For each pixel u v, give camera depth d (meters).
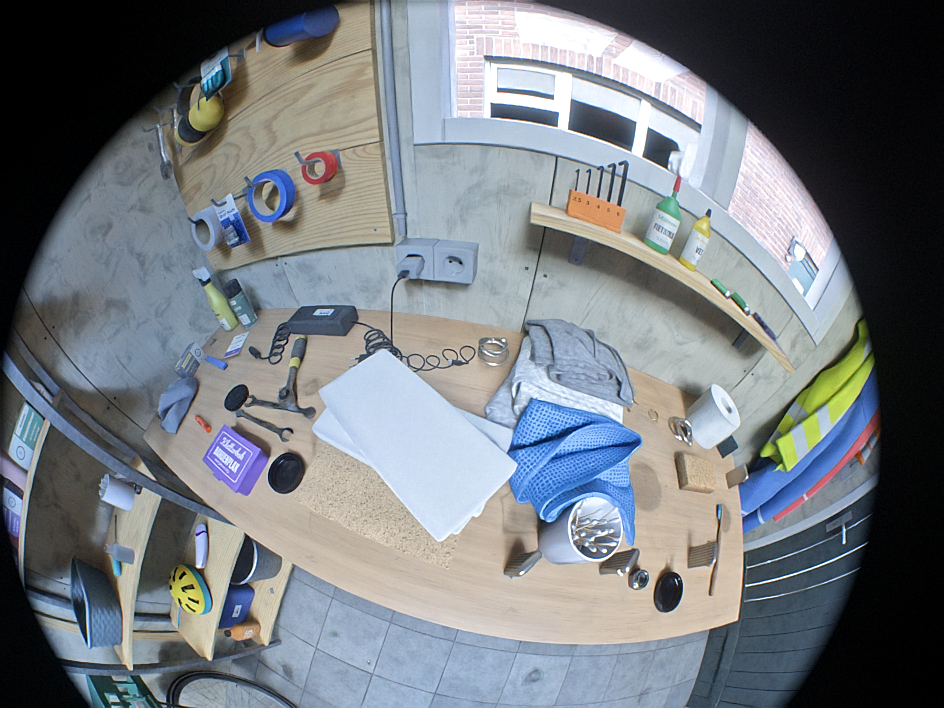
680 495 0.312
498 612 0.259
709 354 0.322
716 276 0.196
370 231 0.365
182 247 0.338
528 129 0.155
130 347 0.303
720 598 0.196
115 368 0.268
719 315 0.246
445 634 0.895
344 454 0.367
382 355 0.350
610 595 0.253
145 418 0.408
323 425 0.327
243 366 0.491
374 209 0.323
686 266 0.195
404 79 0.099
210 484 0.343
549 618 0.249
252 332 0.563
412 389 0.317
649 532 0.290
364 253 0.428
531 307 0.445
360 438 0.284
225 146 0.140
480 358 0.454
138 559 0.241
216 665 0.575
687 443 0.347
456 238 0.364
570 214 0.220
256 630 0.710
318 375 0.456
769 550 0.426
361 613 0.941
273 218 0.291
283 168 0.232
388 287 0.496
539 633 0.240
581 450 0.304
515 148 0.193
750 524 0.414
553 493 0.253
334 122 0.162
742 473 0.262
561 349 0.330
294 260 0.461
